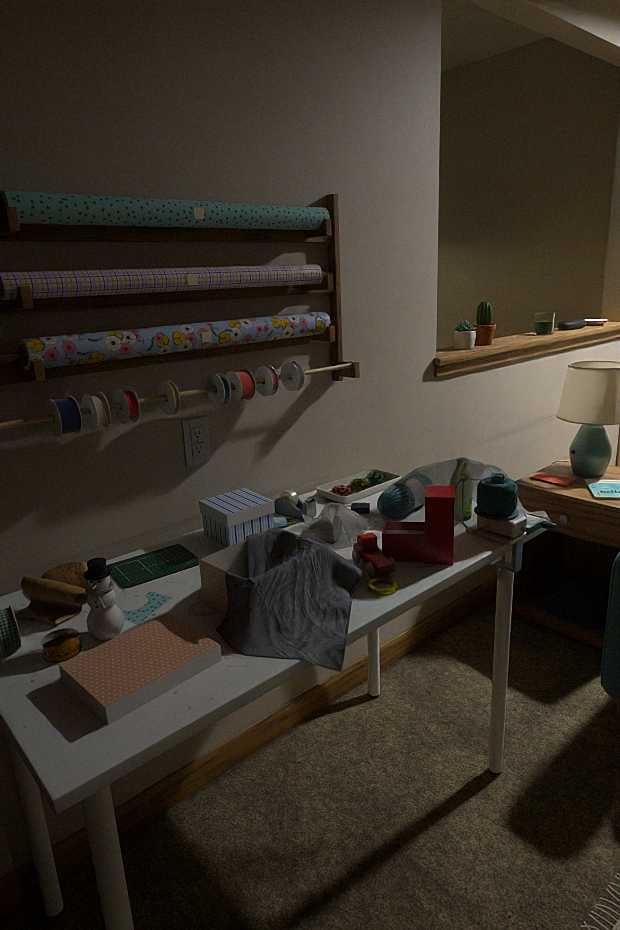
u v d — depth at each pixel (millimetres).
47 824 1418
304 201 1574
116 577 1285
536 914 1329
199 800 1661
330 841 1523
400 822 1567
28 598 1220
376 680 2008
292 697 1901
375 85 1660
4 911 1374
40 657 1022
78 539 1338
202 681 942
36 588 1129
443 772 1718
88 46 1166
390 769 1736
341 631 1056
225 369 1510
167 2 1249
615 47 2489
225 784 1710
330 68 1550
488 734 1851
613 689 1747
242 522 1396
